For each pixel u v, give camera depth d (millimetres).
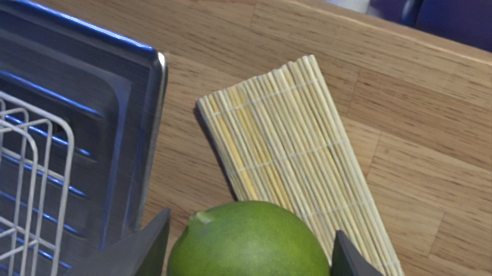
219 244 251
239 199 575
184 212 616
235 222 256
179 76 581
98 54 613
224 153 567
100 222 673
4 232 686
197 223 262
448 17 784
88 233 685
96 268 209
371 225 523
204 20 556
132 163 627
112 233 661
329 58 514
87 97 640
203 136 585
